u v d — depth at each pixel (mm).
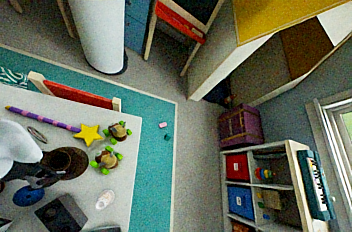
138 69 1166
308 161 795
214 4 890
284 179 1101
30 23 841
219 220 1226
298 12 648
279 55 1267
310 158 815
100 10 609
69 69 887
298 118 1092
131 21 935
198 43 1112
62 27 931
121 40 829
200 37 992
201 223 1124
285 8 686
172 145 1154
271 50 1352
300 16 638
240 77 1699
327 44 823
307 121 1034
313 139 986
